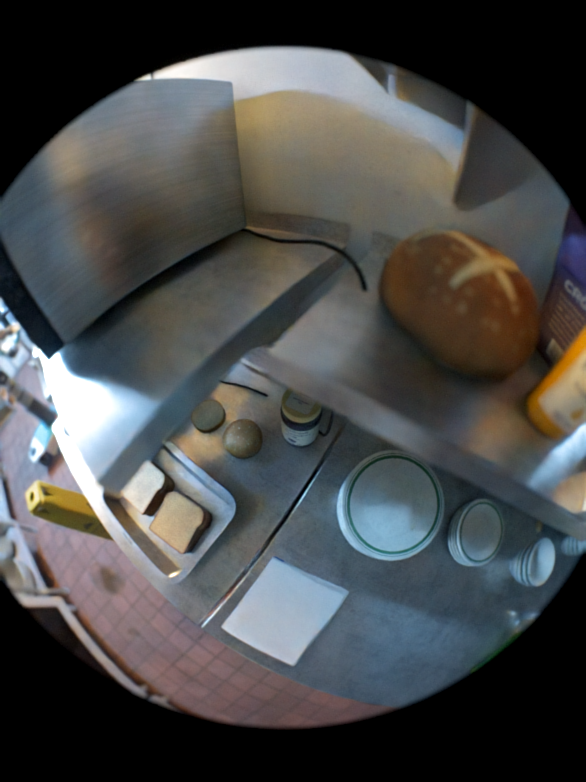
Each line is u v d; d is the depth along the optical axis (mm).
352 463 553
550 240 118
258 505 503
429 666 200
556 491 94
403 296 175
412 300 168
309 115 175
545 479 104
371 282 254
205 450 585
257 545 447
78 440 145
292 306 274
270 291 243
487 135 81
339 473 541
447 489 486
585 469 93
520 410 145
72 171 95
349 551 430
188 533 411
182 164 194
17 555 630
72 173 97
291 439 539
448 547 397
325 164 236
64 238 136
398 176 200
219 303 235
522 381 163
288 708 441
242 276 268
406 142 154
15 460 1336
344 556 424
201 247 309
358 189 246
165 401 166
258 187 318
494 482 128
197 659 669
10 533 713
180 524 422
